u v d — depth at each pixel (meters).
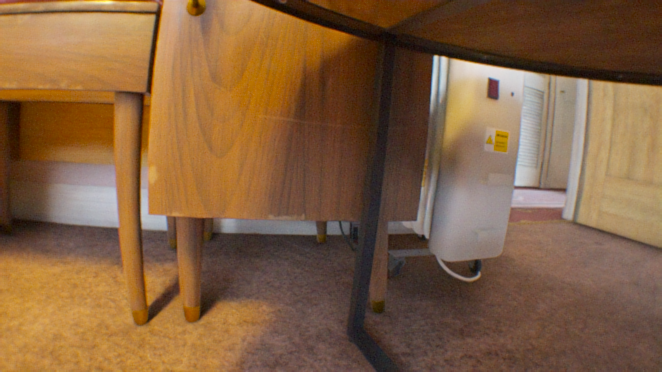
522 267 0.700
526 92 2.557
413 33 0.348
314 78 0.367
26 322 0.300
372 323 0.451
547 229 1.104
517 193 2.120
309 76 0.365
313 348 0.381
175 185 0.340
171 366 0.306
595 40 0.245
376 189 0.373
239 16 0.333
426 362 0.360
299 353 0.368
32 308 0.331
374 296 0.475
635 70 0.284
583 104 1.243
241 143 0.355
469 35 0.322
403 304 0.514
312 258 0.694
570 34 0.251
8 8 0.254
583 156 1.256
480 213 0.514
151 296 0.445
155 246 0.644
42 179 0.658
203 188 0.350
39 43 0.279
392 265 0.616
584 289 0.561
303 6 0.294
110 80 0.313
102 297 0.410
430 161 0.621
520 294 0.553
